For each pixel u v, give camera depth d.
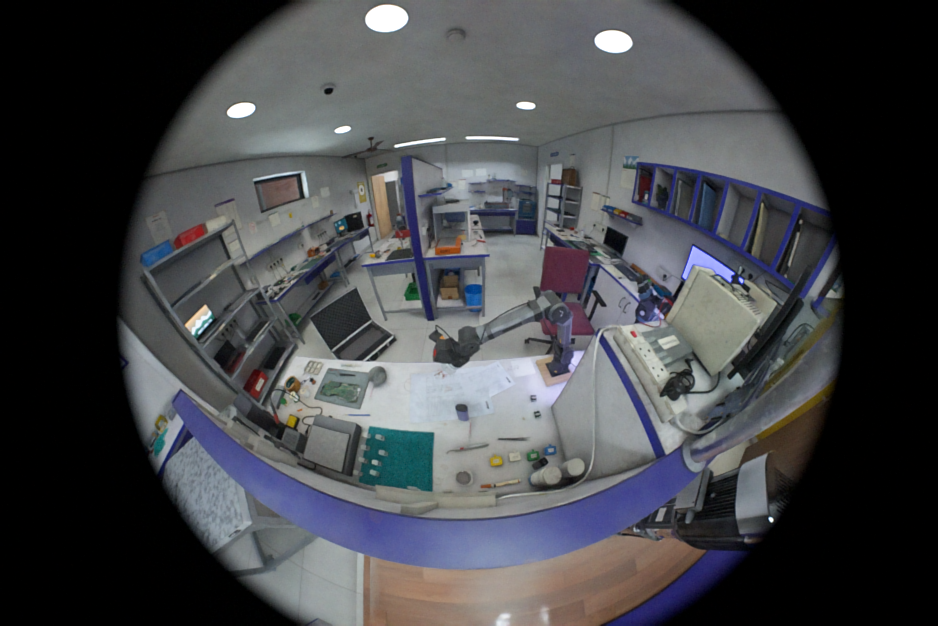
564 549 0.095
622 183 1.665
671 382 0.212
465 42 0.425
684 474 0.117
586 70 0.549
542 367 0.828
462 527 0.132
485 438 0.600
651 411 0.226
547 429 0.613
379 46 0.320
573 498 0.172
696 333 0.292
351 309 1.905
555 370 0.779
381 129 1.911
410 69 0.651
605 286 1.759
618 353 0.341
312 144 1.444
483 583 0.356
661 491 0.115
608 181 1.903
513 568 0.437
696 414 0.187
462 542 0.115
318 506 0.111
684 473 0.118
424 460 0.521
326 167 2.357
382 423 0.621
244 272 1.154
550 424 0.628
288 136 0.890
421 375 0.818
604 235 2.295
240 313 1.113
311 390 0.681
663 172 0.928
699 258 0.864
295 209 1.903
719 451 0.084
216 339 0.741
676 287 1.217
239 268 1.069
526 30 0.294
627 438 0.260
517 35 0.345
